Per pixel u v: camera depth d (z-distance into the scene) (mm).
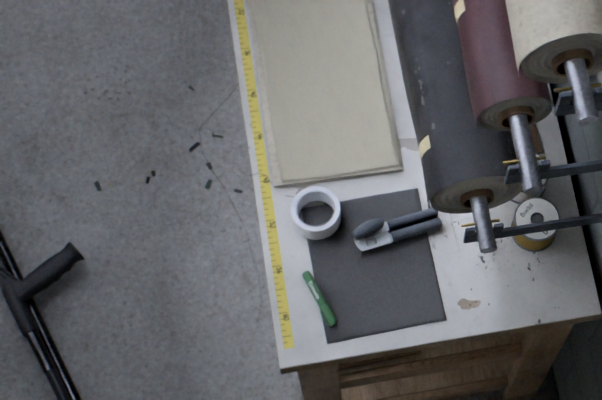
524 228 2221
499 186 2209
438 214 2631
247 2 2727
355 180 2626
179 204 3468
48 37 3573
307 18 2727
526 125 1972
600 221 2278
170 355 3320
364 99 2683
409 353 2911
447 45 2220
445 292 2574
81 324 3308
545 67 1789
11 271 3280
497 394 3436
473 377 3278
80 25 3603
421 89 2215
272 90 2654
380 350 2509
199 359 3329
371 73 2708
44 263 3265
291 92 2660
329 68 2695
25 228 3371
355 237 2530
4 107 3478
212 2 3700
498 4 1994
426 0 2250
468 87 2014
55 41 3572
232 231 3467
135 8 3651
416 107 2225
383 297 2546
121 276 3371
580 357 3006
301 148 2619
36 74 3528
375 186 2629
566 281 2629
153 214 3445
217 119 3575
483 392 3327
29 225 3376
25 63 3534
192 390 3298
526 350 2924
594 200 2623
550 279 2624
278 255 2540
